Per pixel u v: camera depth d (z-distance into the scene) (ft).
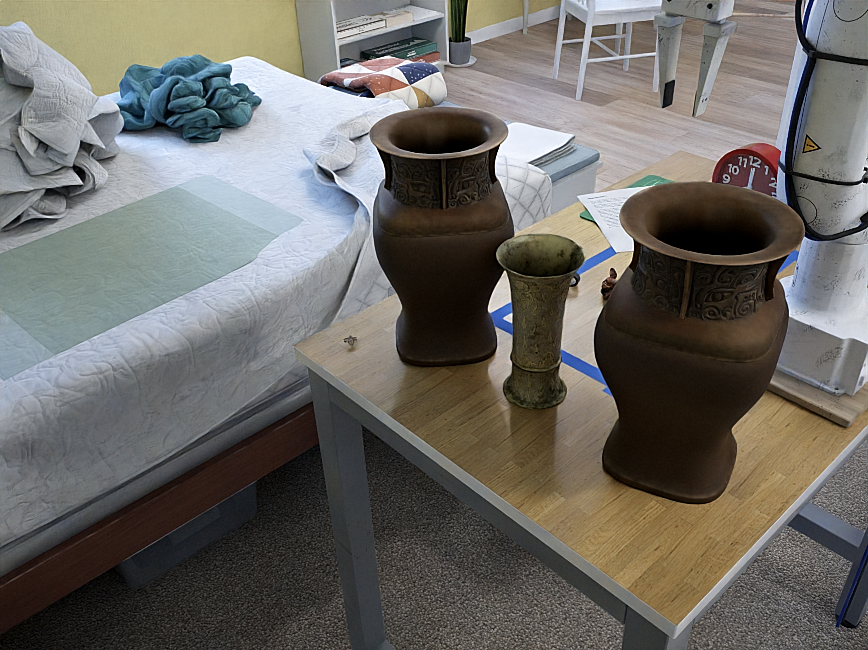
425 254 3.055
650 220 2.526
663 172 4.947
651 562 2.562
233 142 7.946
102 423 5.054
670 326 2.400
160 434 5.352
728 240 2.597
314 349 3.563
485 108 14.138
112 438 5.163
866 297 3.237
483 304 3.329
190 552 6.302
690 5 3.087
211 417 5.500
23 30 6.504
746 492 2.791
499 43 17.359
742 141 12.562
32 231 6.527
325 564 6.163
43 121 6.497
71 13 11.710
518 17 18.020
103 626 5.779
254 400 5.885
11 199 6.486
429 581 6.002
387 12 15.255
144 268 5.964
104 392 4.955
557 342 3.083
